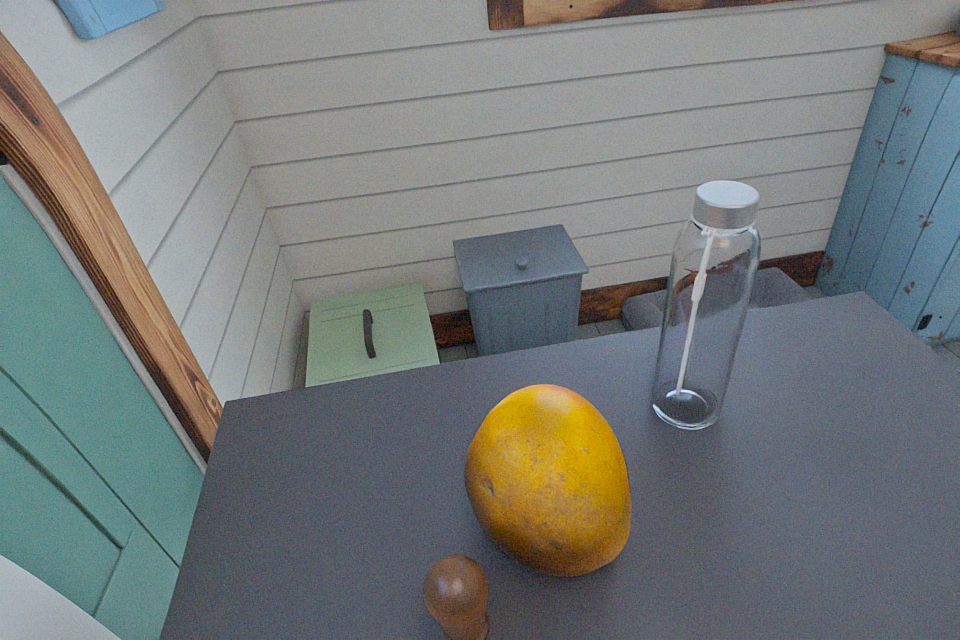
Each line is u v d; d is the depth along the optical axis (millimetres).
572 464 380
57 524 543
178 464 789
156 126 891
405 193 1490
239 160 1292
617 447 419
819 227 1824
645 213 1668
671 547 439
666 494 477
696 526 452
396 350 1373
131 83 830
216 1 1155
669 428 533
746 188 413
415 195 1499
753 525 449
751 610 396
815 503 460
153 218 835
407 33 1262
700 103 1491
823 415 533
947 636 378
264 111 1305
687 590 412
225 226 1133
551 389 432
